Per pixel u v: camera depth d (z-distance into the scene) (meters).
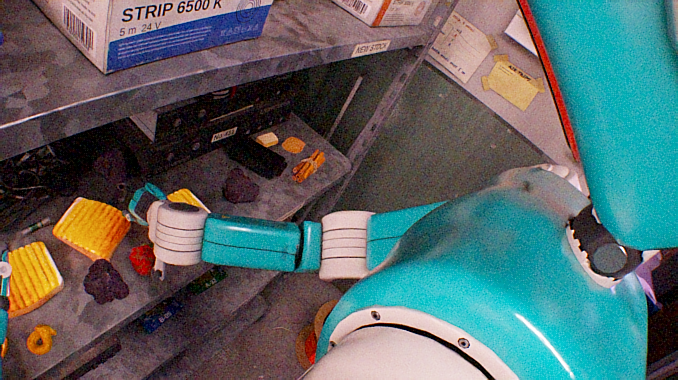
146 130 0.644
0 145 0.195
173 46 0.300
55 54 0.252
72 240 0.530
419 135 1.306
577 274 0.144
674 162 0.072
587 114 0.084
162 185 0.708
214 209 0.723
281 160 0.852
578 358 0.113
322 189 0.892
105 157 0.641
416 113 1.281
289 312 1.655
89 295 0.507
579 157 0.102
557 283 0.135
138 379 0.780
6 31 0.246
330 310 1.478
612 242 0.137
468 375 0.119
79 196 0.610
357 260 0.413
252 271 1.125
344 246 0.420
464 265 0.133
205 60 0.326
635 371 0.132
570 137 0.106
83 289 0.509
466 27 1.071
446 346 0.134
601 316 0.136
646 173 0.077
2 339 0.189
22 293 0.440
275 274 1.151
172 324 0.911
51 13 0.270
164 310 0.920
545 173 0.220
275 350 1.502
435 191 1.352
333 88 1.434
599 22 0.072
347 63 1.358
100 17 0.232
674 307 1.378
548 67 0.102
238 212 0.742
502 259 0.137
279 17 0.463
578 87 0.083
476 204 0.179
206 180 0.764
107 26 0.233
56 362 0.422
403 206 1.455
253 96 0.817
